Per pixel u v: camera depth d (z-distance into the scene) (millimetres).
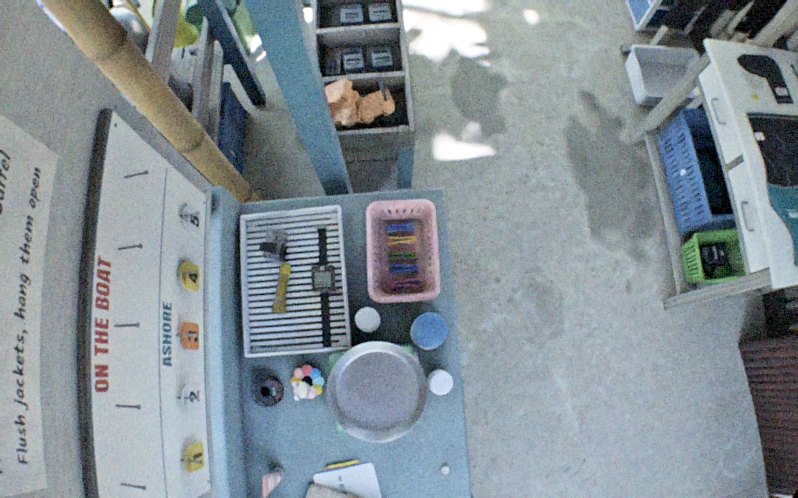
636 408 1901
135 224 680
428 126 2242
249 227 1234
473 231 2111
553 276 2056
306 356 1165
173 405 744
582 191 2155
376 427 925
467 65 2330
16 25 410
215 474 961
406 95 1668
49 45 480
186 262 831
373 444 1109
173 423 733
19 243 434
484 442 1882
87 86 576
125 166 655
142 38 1217
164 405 711
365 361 959
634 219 2119
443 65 2330
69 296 524
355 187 2167
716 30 2151
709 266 1901
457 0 2441
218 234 1101
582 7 2437
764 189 1312
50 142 497
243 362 1161
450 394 1139
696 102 1980
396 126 1719
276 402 1101
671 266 2060
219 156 1295
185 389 769
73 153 547
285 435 1115
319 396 1140
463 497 1073
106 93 628
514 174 2178
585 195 2150
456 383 1145
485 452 1871
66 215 530
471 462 1861
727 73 1424
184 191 876
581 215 2126
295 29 687
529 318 2011
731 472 1799
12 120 423
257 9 632
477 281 2054
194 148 1157
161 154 819
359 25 1824
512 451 1869
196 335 783
